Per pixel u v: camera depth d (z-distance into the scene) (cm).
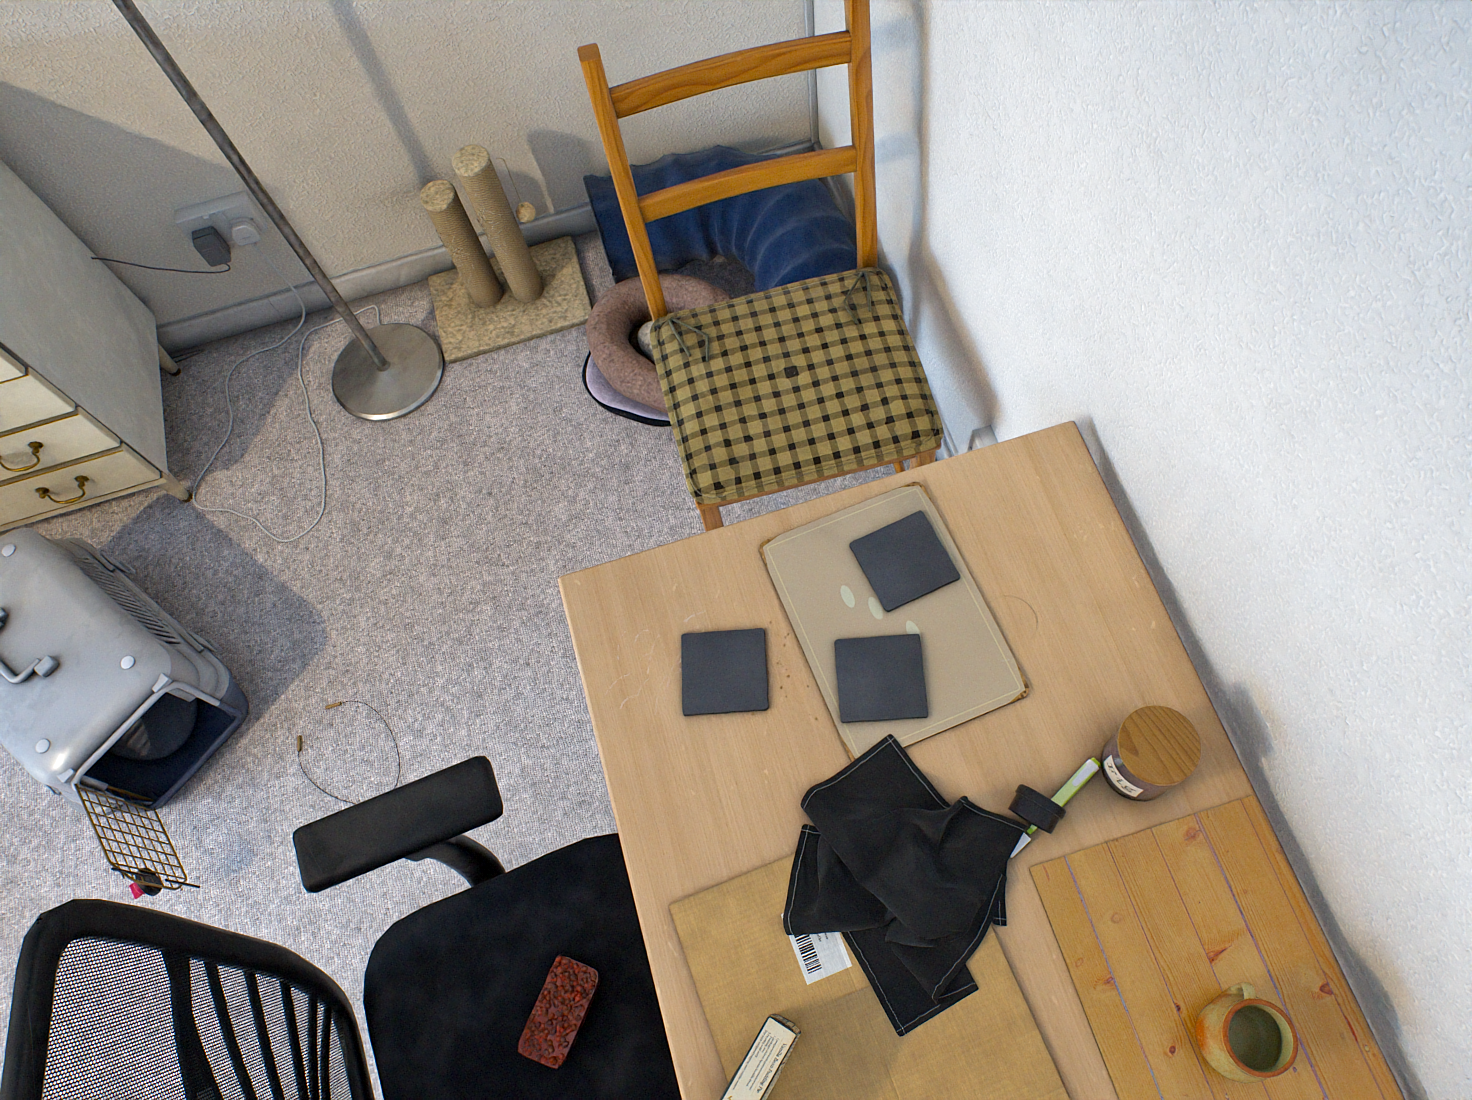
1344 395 84.2
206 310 238.3
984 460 134.6
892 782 119.7
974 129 145.8
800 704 124.2
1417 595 82.7
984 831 115.6
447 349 236.3
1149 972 110.1
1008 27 125.1
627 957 141.7
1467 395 71.3
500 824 196.6
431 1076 137.7
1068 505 131.3
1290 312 87.8
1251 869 113.2
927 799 118.1
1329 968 108.9
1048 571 128.2
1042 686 122.8
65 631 185.4
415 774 201.5
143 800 203.3
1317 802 108.3
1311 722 104.6
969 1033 108.9
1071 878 114.2
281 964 124.7
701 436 169.8
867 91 153.6
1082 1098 106.3
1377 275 76.3
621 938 142.7
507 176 229.5
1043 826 111.7
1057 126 120.2
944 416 208.4
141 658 182.7
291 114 201.7
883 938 112.9
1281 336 90.1
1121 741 109.8
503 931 144.3
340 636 213.7
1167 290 106.9
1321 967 109.0
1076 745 119.9
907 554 129.4
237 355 242.8
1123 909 112.6
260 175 211.5
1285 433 93.9
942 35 147.0
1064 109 117.2
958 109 149.6
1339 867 107.9
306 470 229.5
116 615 187.3
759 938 114.0
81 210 206.9
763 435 168.9
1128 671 122.7
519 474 225.0
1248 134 86.2
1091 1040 108.2
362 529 222.8
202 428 235.8
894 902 110.7
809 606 128.4
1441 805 87.9
